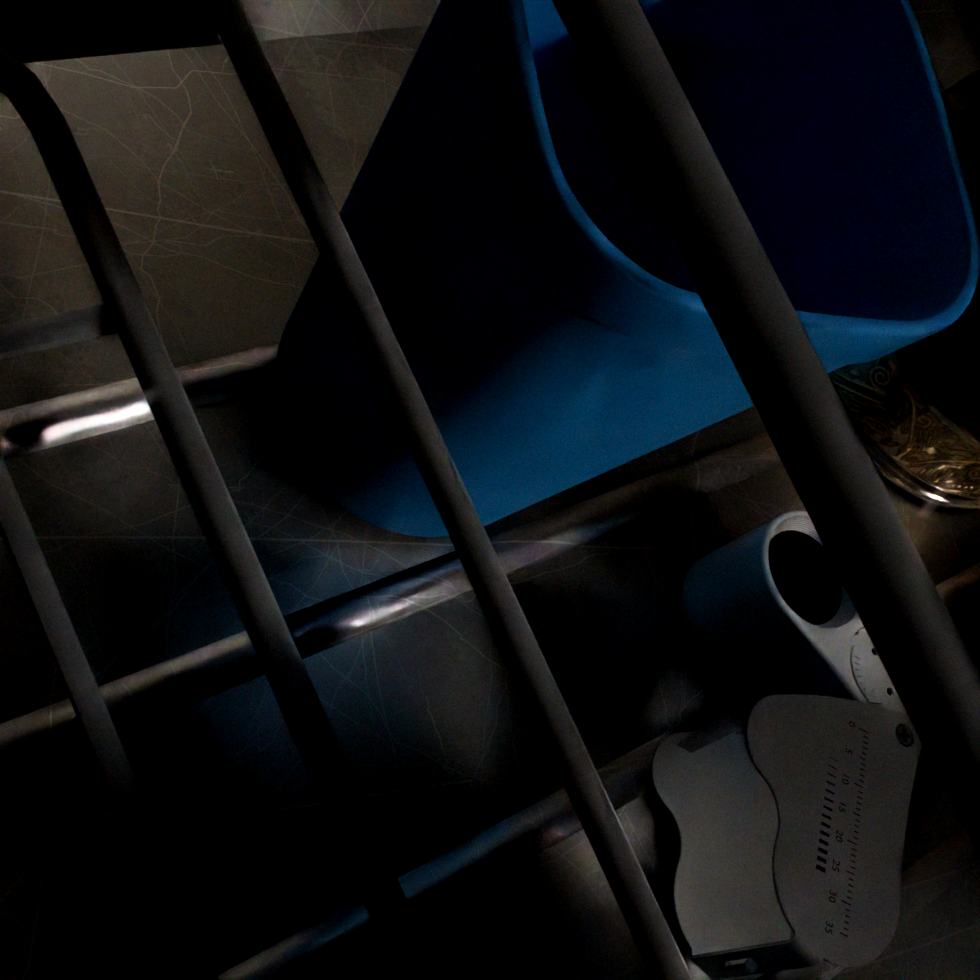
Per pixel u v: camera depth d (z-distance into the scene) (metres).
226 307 0.224
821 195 0.181
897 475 0.284
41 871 0.180
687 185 0.102
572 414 0.164
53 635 0.167
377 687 0.214
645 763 0.230
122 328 0.186
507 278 0.144
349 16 0.258
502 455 0.179
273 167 0.239
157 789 0.191
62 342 0.185
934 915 0.254
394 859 0.205
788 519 0.235
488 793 0.217
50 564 0.195
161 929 0.185
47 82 0.223
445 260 0.153
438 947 0.204
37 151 0.217
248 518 0.213
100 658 0.194
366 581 0.219
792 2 0.178
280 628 0.181
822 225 0.180
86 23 0.227
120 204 0.221
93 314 0.187
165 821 0.190
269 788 0.199
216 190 0.231
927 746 0.098
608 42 0.104
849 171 0.177
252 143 0.239
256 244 0.232
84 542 0.199
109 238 0.188
